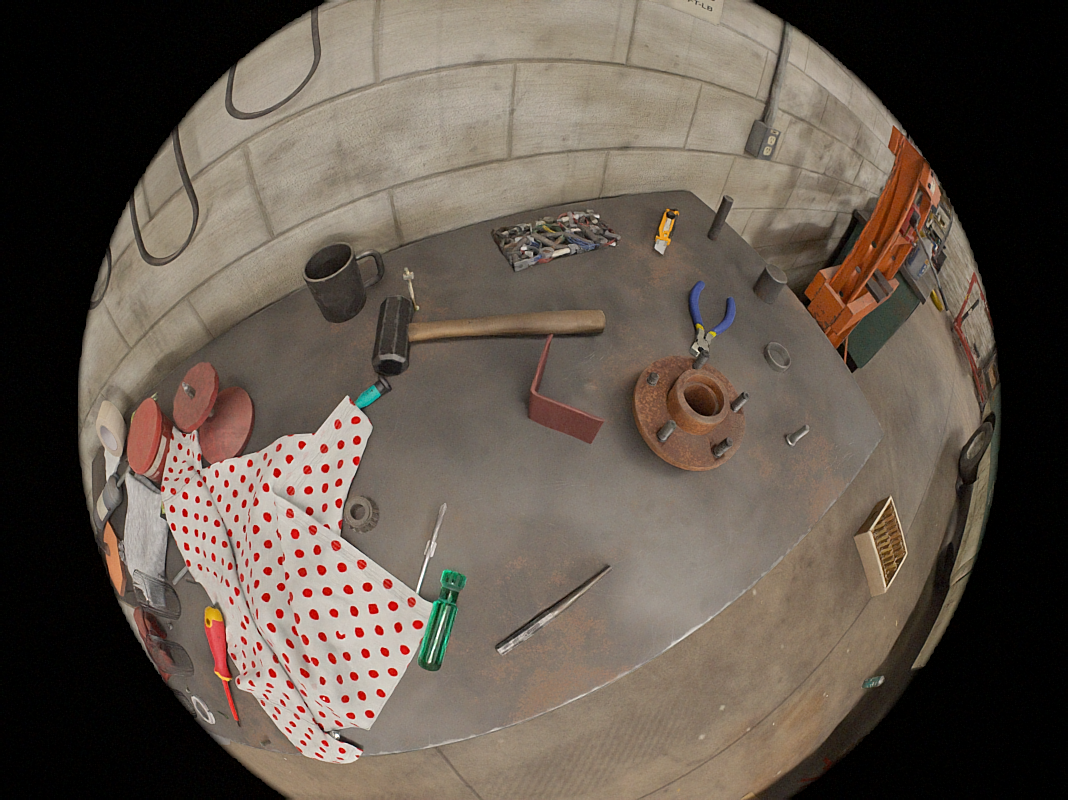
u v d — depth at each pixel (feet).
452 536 1.336
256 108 0.763
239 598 0.987
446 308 1.789
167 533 1.078
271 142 1.005
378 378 1.529
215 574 1.064
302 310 1.750
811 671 3.322
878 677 2.575
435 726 0.985
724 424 1.380
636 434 1.568
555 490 1.443
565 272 1.948
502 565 1.304
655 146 2.078
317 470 1.373
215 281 1.403
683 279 2.015
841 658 3.331
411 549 1.300
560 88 1.481
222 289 1.479
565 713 3.267
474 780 2.685
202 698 0.675
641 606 1.260
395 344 1.508
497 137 1.658
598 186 2.265
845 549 4.209
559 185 2.141
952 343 8.109
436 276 1.883
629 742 3.060
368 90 1.075
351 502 1.299
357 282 1.622
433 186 1.775
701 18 0.979
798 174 2.773
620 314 1.846
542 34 1.101
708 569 1.329
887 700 2.309
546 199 2.206
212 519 1.168
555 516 1.398
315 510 1.303
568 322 1.658
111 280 0.647
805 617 3.761
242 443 1.357
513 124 1.623
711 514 1.432
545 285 1.894
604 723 3.206
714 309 1.933
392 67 1.012
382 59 0.941
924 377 6.306
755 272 2.148
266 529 1.170
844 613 3.714
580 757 2.956
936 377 6.492
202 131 0.601
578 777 2.788
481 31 0.992
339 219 1.642
